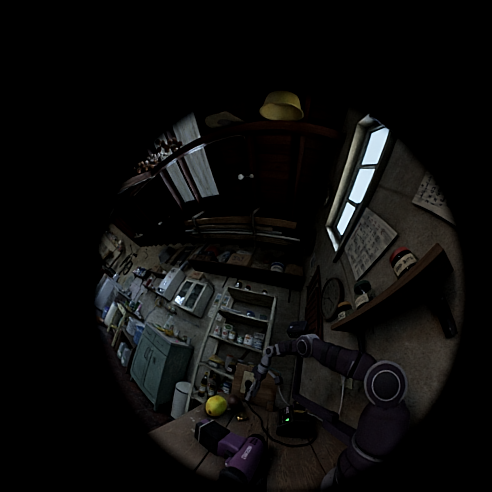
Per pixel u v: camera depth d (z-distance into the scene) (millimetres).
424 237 91
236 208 1448
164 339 696
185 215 1363
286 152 657
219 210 1474
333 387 350
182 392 575
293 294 1722
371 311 197
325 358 180
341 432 101
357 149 289
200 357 786
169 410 432
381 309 181
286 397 937
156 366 536
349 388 257
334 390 335
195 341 1137
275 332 1370
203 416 168
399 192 128
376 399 71
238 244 2176
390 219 190
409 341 120
